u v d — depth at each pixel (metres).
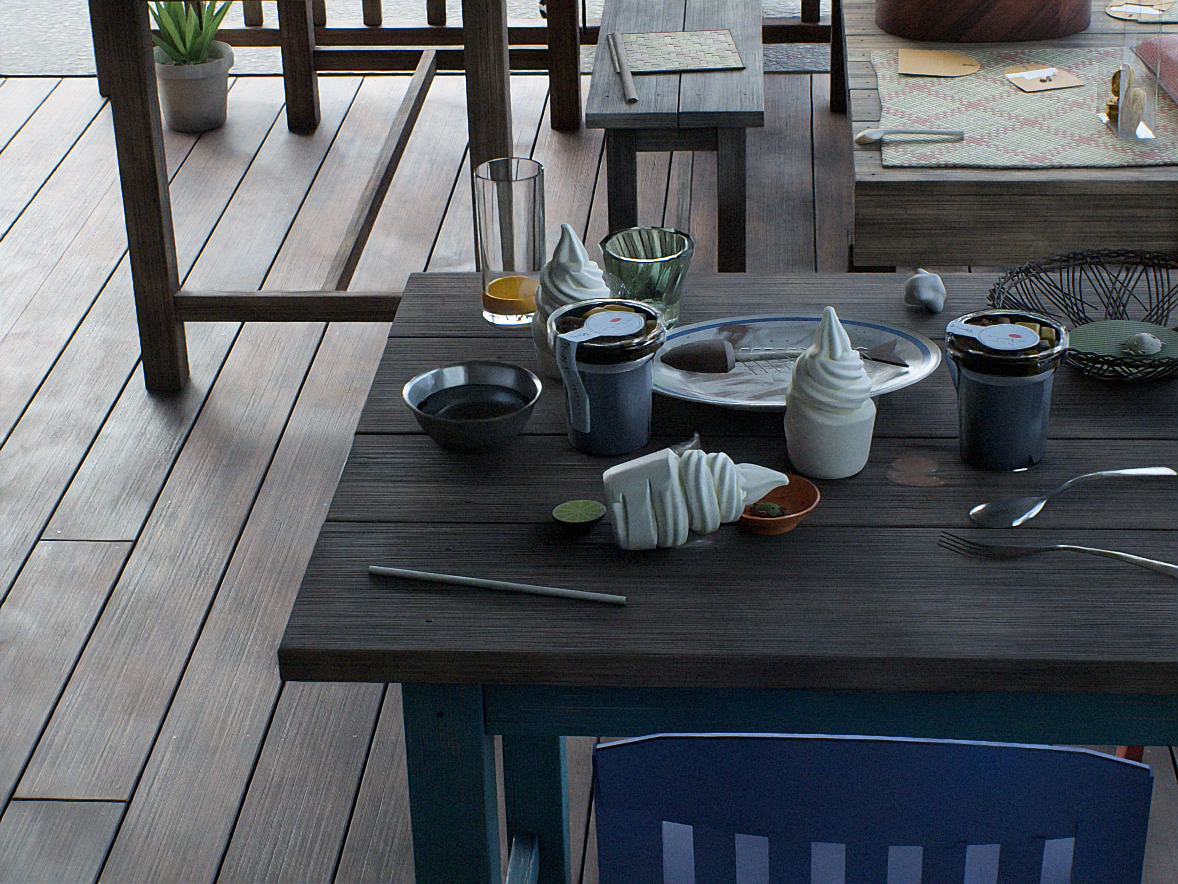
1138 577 1.799
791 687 1.727
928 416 2.050
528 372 2.054
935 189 3.451
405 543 1.880
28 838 2.815
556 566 1.841
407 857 2.760
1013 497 1.917
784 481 1.838
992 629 1.740
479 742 1.829
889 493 1.930
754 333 2.172
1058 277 2.308
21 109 5.170
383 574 1.834
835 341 1.917
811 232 4.412
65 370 3.974
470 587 1.816
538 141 4.893
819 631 1.745
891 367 2.109
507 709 1.821
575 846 2.768
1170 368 2.022
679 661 1.725
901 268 4.249
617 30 4.061
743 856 2.033
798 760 1.530
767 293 2.295
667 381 2.086
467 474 1.981
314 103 4.971
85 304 4.217
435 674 1.745
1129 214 3.448
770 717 1.806
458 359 2.182
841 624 1.753
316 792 2.880
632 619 1.768
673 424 2.051
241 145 4.926
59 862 2.771
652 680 1.734
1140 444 1.992
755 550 1.853
